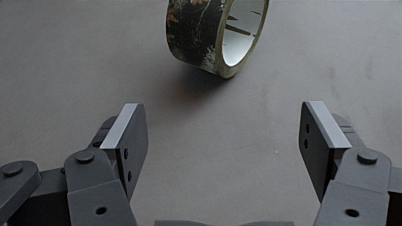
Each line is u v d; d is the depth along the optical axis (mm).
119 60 416
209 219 290
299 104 350
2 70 428
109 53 426
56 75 413
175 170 320
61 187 96
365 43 390
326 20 419
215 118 351
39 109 383
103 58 422
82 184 89
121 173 110
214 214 292
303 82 366
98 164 97
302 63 382
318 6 436
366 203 71
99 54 427
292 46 399
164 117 358
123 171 110
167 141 340
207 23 302
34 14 492
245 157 321
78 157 98
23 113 382
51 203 95
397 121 326
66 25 468
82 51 433
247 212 290
